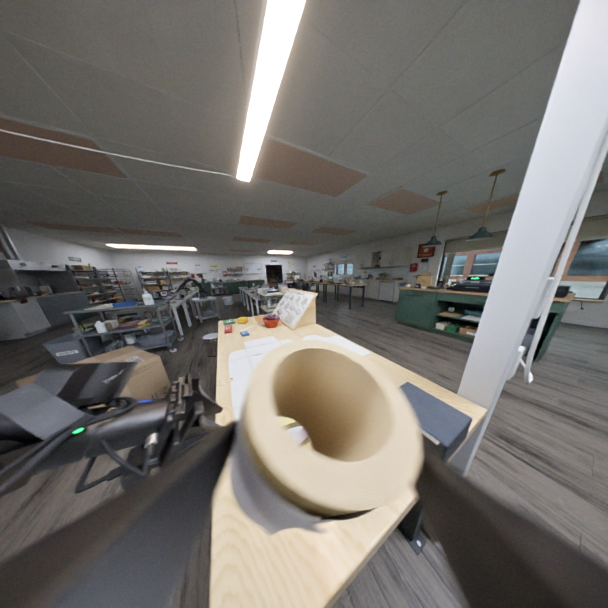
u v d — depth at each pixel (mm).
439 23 694
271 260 9093
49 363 1854
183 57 780
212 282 7963
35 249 3614
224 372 546
